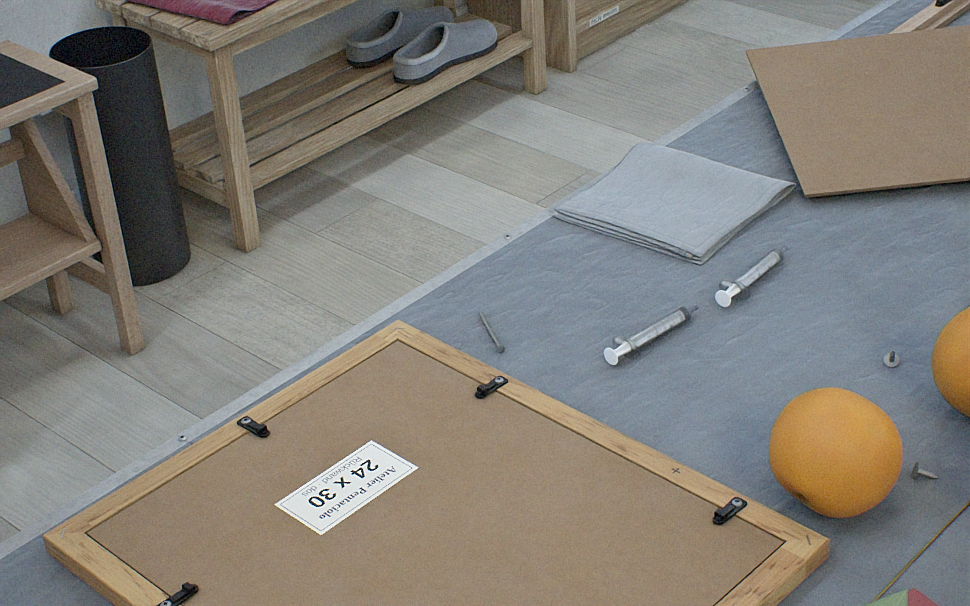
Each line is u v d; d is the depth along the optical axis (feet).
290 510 2.982
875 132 4.087
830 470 2.814
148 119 8.991
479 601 2.752
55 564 2.969
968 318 3.073
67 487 7.904
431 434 3.149
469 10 11.986
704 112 4.350
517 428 3.149
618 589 2.756
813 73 4.377
